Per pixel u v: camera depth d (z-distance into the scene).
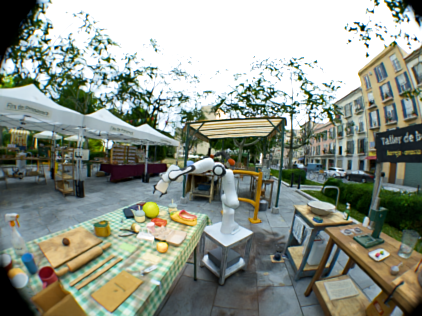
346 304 0.393
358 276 0.751
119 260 0.459
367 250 0.420
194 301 0.801
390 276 0.169
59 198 1.811
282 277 1.110
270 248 1.724
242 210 3.372
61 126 2.604
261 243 1.874
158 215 1.115
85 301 0.164
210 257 1.277
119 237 0.653
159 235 0.756
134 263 0.485
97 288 0.252
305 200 4.362
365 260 0.354
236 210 3.352
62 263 0.244
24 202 0.864
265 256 1.540
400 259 0.208
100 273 0.328
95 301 0.191
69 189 2.241
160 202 3.334
